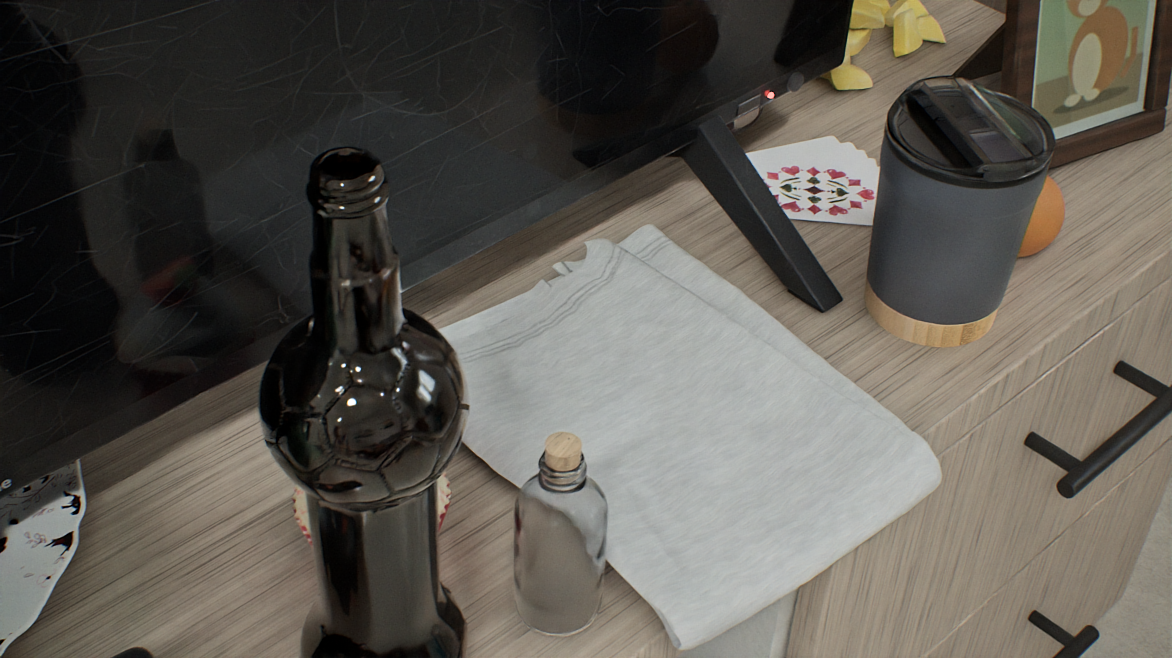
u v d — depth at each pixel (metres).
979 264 0.785
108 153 0.582
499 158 0.744
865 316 0.844
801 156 0.962
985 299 0.807
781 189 0.932
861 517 0.712
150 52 0.572
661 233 0.879
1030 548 1.010
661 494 0.719
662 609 0.660
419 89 0.682
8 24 0.526
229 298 0.664
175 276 0.636
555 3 0.717
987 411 0.820
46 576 0.653
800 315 0.843
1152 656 1.324
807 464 0.736
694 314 0.815
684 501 0.716
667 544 0.692
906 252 0.792
